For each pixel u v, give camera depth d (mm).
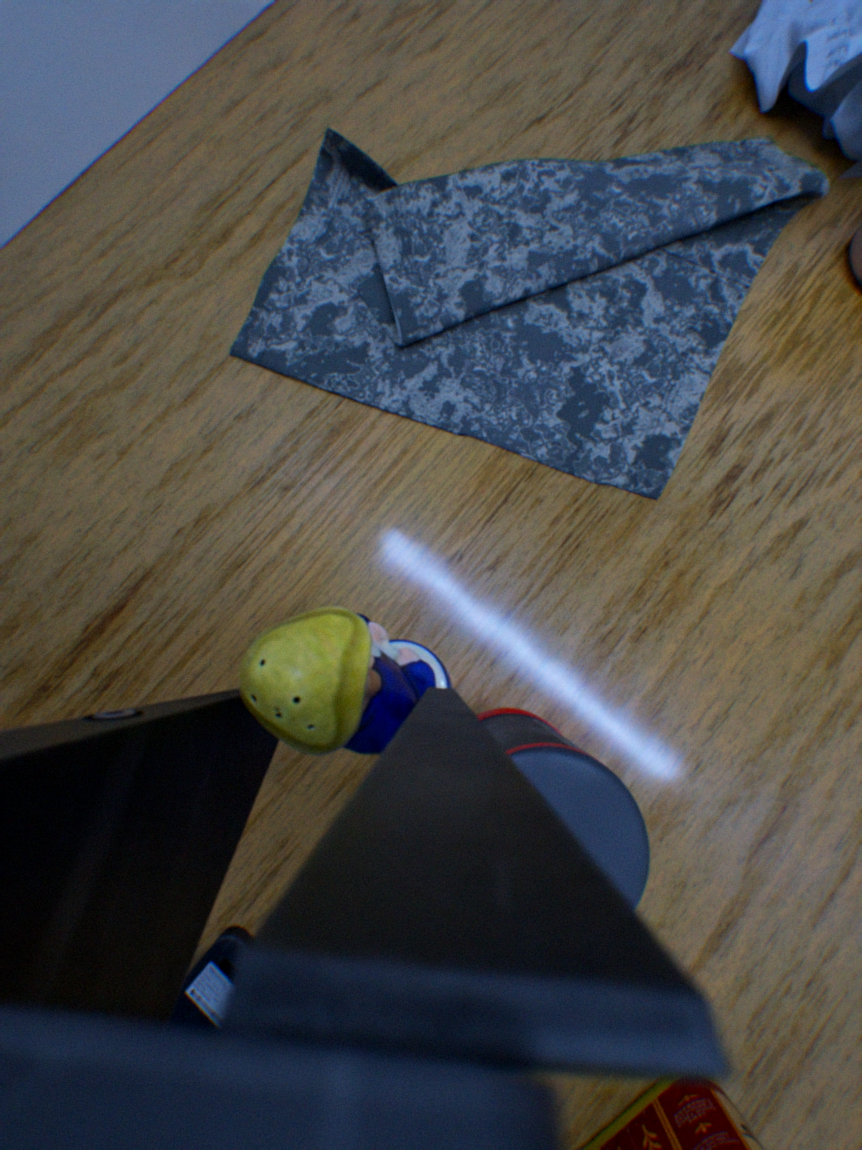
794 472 273
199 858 78
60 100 287
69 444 288
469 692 257
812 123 312
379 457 281
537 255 283
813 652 256
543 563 268
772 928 234
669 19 330
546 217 289
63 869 52
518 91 323
